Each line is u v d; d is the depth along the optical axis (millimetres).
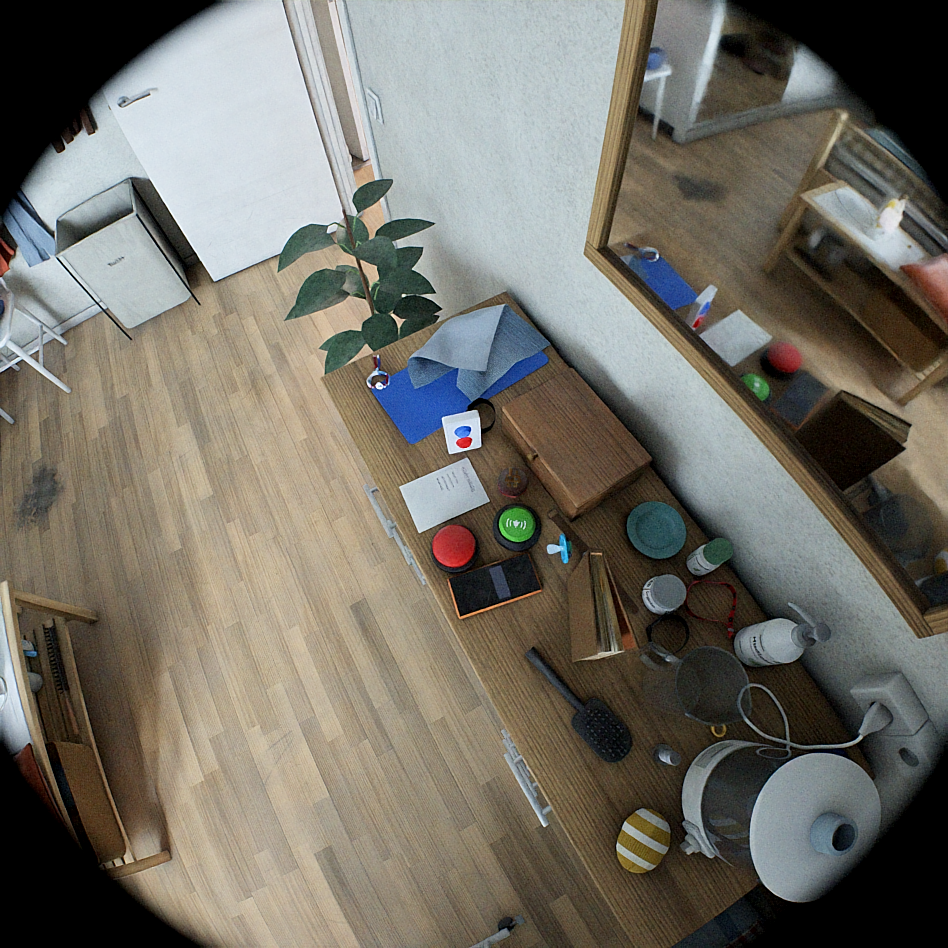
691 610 799
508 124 789
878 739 656
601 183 629
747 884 618
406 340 1066
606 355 896
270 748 1493
